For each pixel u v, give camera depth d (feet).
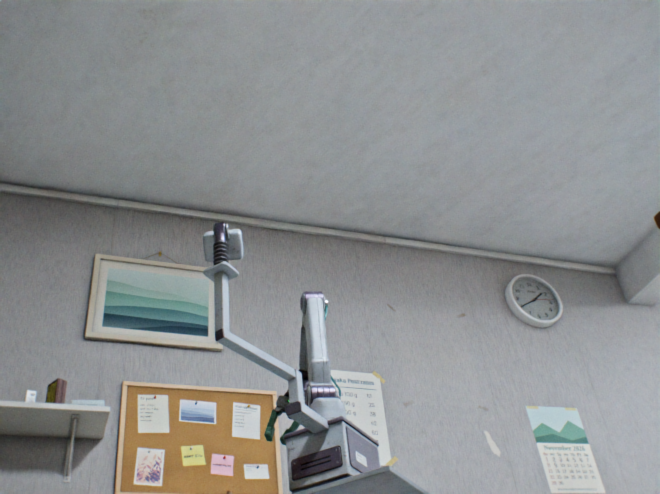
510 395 10.739
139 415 8.734
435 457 9.726
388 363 10.385
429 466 9.618
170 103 9.320
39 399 8.514
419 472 9.519
